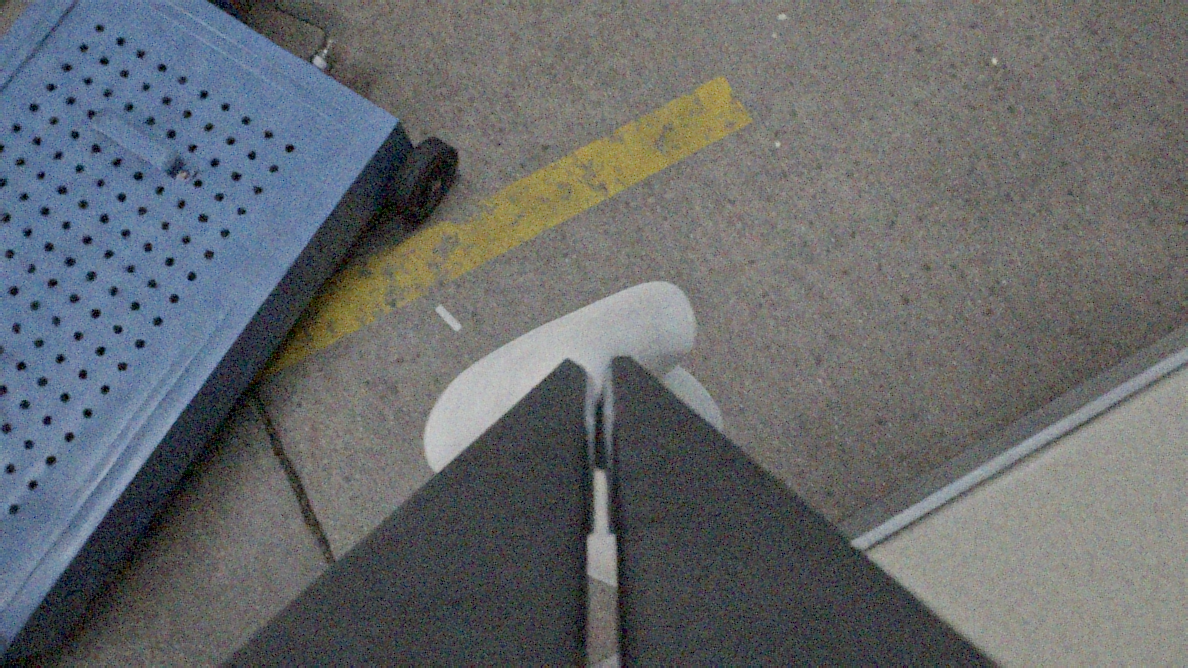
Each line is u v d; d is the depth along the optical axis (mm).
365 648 66
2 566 1016
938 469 271
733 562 79
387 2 1362
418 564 79
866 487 1192
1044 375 1219
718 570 77
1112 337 1229
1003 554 233
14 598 1005
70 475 1037
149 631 1169
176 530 1197
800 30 1338
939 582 232
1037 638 228
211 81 1142
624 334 156
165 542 1194
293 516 1198
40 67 1151
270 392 1235
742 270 1260
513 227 1280
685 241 1270
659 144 1303
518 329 1247
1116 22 1331
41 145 1128
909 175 1285
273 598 1175
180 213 1105
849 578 76
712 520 87
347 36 1350
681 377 212
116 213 1106
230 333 1065
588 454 125
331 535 1191
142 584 1182
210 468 1214
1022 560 233
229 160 1119
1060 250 1257
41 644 1059
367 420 1224
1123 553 233
